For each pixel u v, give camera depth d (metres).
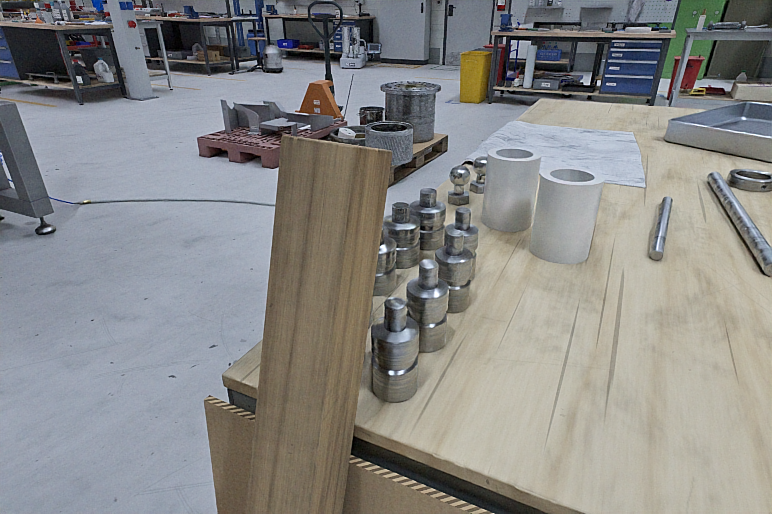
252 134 4.359
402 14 10.009
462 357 0.375
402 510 0.319
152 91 7.209
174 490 1.394
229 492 0.398
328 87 4.982
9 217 3.096
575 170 0.513
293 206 0.259
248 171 3.949
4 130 2.582
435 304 0.360
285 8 11.386
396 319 0.312
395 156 3.592
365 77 8.702
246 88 7.556
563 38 6.418
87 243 2.779
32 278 2.435
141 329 2.062
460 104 6.498
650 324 0.415
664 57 5.527
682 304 0.443
